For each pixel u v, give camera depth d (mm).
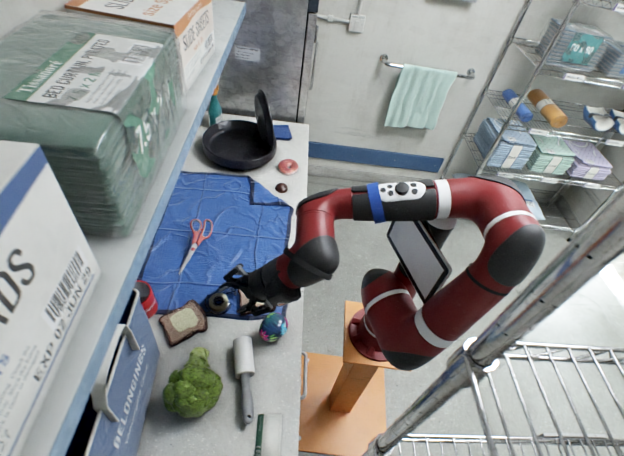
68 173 509
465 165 3017
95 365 480
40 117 500
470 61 2392
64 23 699
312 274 735
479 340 329
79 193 537
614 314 2561
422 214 801
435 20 2207
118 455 720
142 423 866
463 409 1942
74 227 471
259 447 890
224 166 1525
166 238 1265
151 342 895
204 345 1038
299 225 782
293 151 1726
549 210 3265
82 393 453
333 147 2838
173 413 912
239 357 982
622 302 2651
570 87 2535
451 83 2382
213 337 1058
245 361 975
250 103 1847
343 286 2351
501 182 772
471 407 1956
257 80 1760
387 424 1831
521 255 675
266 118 1479
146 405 890
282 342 1081
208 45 1052
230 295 1157
